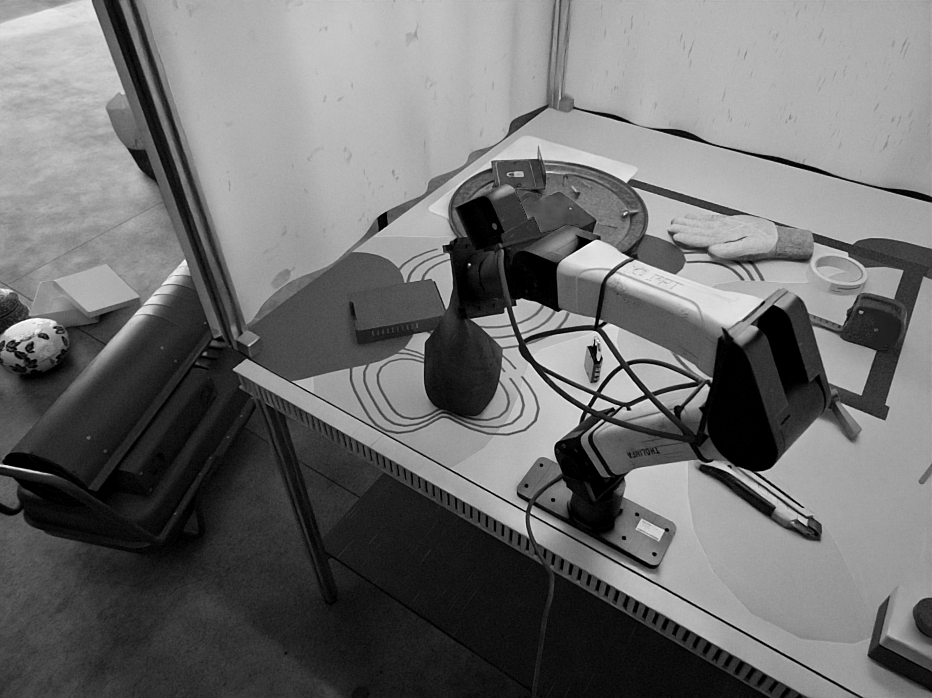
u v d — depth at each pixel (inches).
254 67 38.66
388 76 48.62
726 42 58.30
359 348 43.36
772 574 31.97
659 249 51.16
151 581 69.70
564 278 25.37
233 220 41.24
